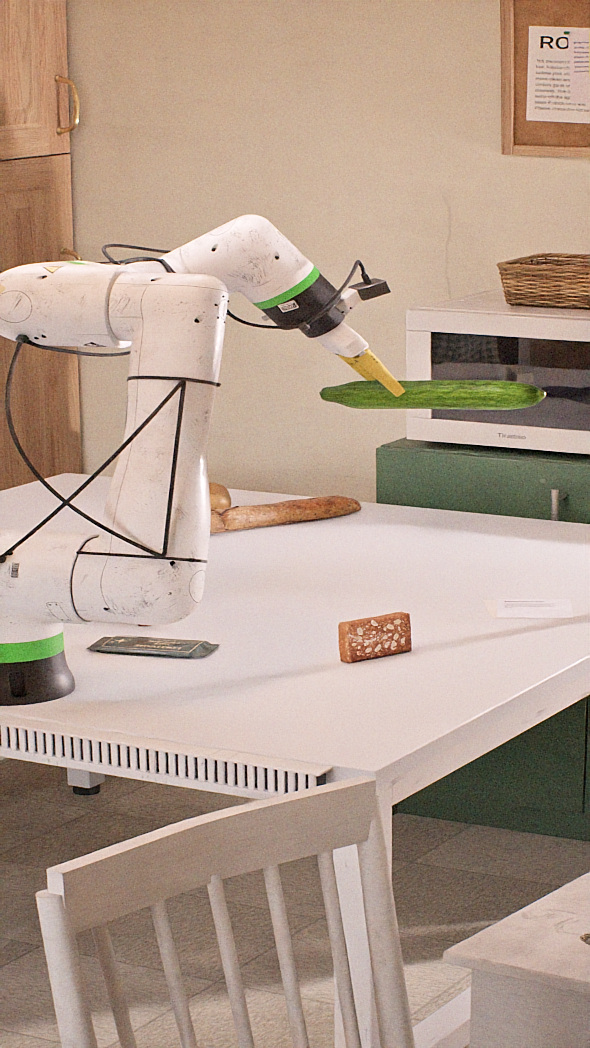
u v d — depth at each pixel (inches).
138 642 129.26
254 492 168.97
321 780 109.70
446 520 159.56
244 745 112.84
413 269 182.25
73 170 193.63
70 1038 84.92
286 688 121.96
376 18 177.73
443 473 165.31
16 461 192.55
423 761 112.90
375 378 140.55
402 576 144.68
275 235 133.81
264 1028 139.51
